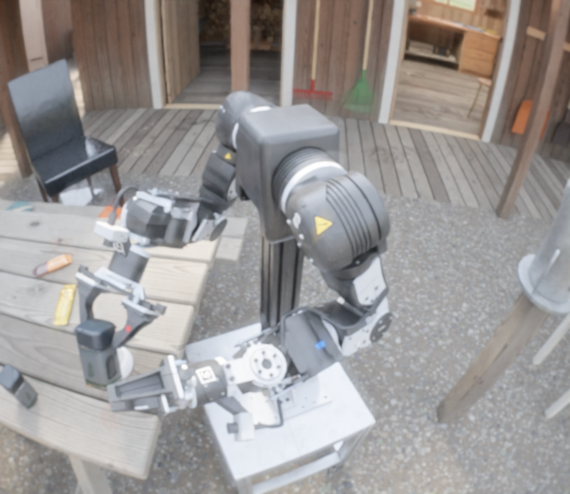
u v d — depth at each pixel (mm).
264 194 523
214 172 699
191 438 1352
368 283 523
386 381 1564
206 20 5065
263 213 543
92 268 991
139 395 363
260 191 530
